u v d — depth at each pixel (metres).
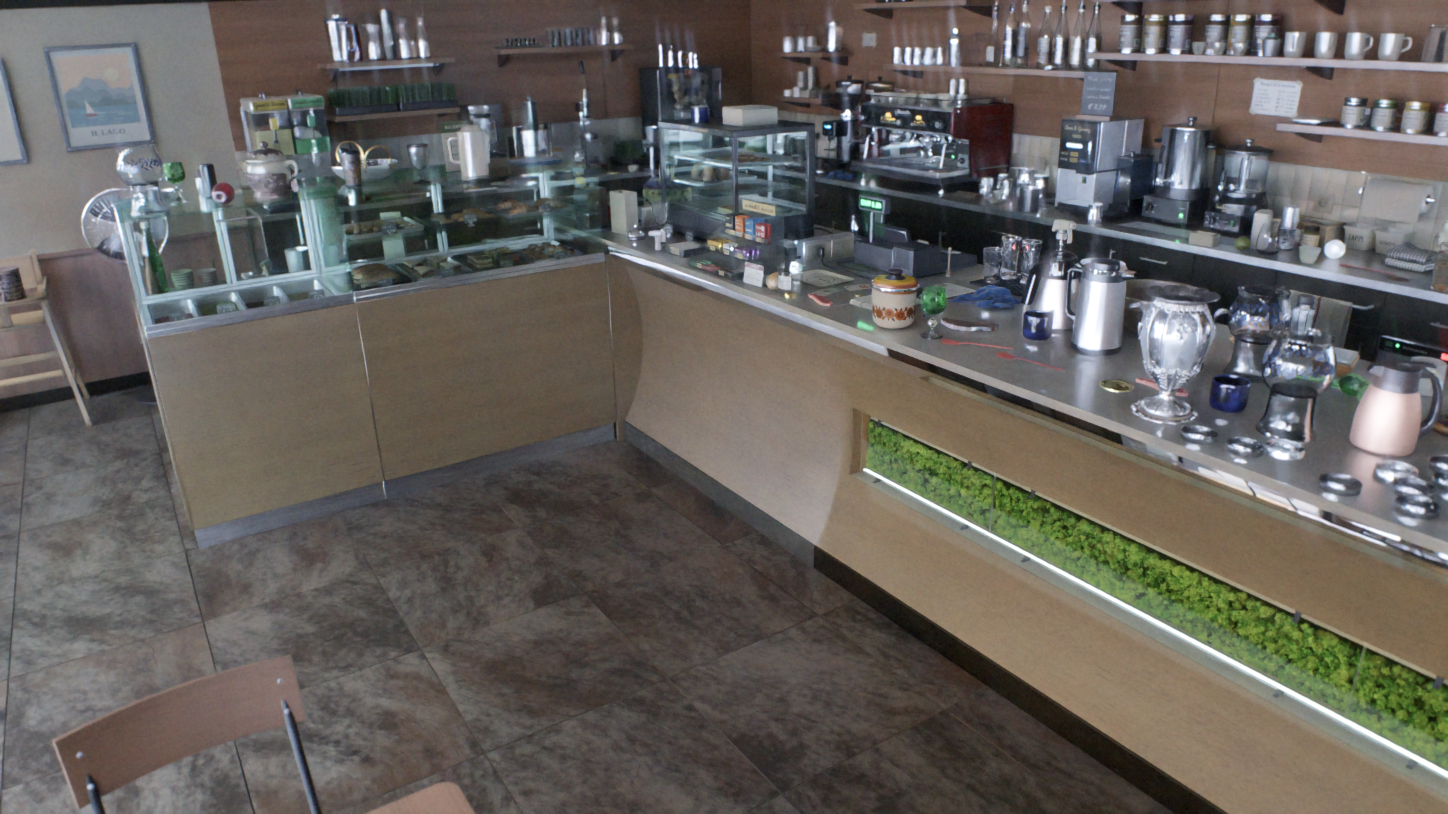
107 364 5.552
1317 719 2.199
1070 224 3.088
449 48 6.087
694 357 4.277
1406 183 3.736
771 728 2.789
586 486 4.296
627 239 4.382
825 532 3.553
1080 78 4.732
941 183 5.259
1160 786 2.447
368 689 2.989
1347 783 2.117
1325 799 2.150
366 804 2.534
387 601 3.456
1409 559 1.803
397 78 5.969
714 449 4.164
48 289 5.277
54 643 3.233
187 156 5.476
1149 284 3.026
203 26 5.326
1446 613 1.856
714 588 3.495
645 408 4.641
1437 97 3.654
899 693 2.920
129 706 1.674
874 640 3.176
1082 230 4.486
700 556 3.708
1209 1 4.329
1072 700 2.677
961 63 5.635
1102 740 2.582
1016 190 5.321
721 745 2.727
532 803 2.532
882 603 3.287
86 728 1.626
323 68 5.612
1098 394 2.459
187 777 2.631
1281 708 2.242
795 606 3.375
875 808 2.489
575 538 3.860
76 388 5.037
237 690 1.786
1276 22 3.999
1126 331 2.947
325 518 4.061
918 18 5.835
